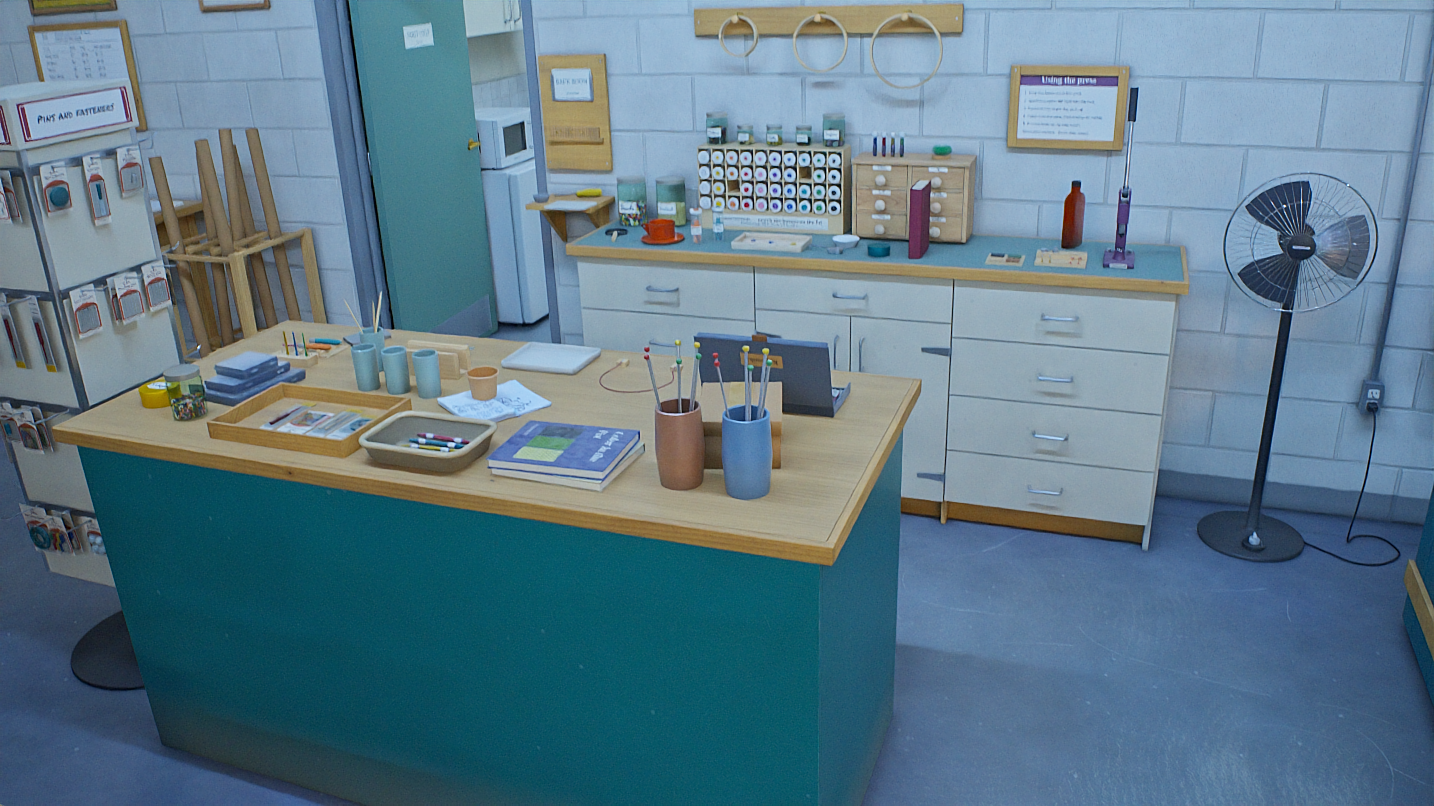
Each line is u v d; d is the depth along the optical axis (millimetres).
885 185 3592
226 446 2270
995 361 3406
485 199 5627
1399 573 3269
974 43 3492
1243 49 3221
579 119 4059
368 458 2187
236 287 4352
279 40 4425
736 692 2010
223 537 2367
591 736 2184
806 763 2013
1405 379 3385
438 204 5157
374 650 2322
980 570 3407
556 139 4105
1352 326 3388
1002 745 2648
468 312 5512
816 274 3513
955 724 2730
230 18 4472
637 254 3692
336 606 2315
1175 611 3146
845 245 3588
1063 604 3209
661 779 2159
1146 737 2646
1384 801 2393
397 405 2340
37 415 2729
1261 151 3304
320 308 4799
